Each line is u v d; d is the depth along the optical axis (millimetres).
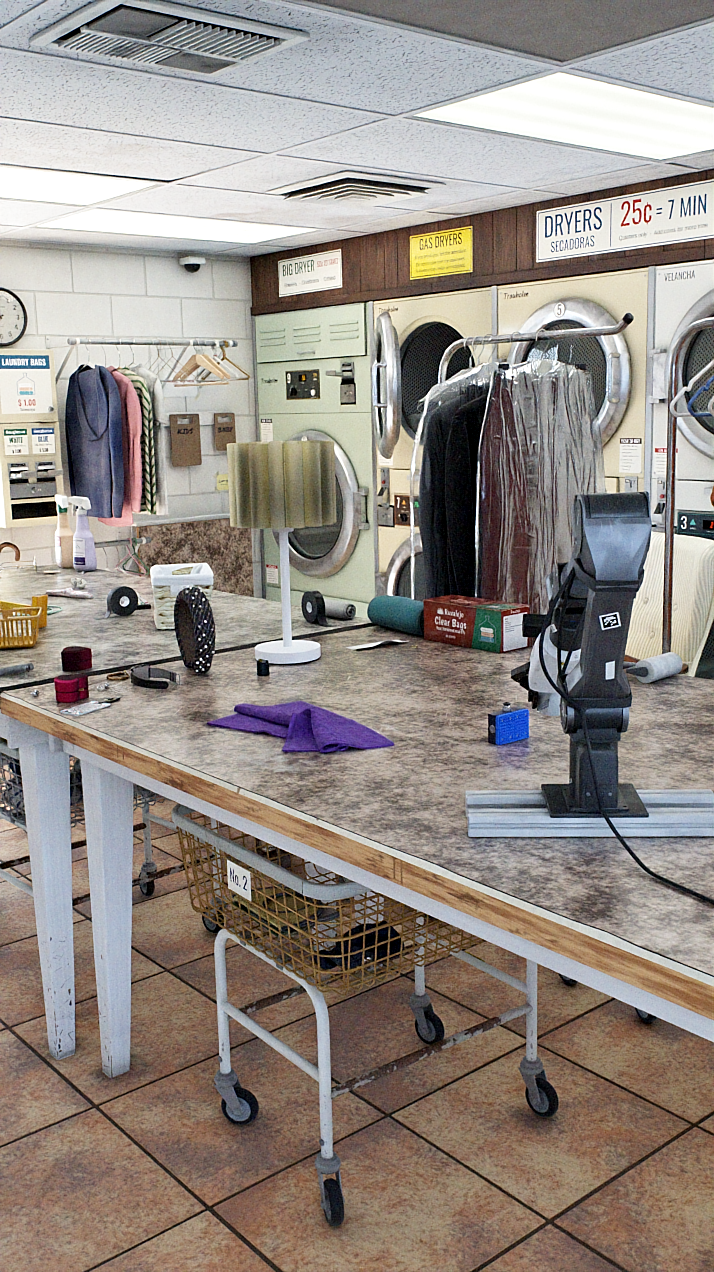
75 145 3640
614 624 1476
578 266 4771
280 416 6439
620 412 4691
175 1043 2827
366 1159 2375
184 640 2679
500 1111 2524
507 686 2428
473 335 5274
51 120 3344
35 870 2712
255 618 3257
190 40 2560
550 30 2652
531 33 2670
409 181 4340
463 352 6072
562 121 3514
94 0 2377
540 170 4251
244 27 2520
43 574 4245
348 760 1950
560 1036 2816
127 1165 2375
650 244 4511
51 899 2700
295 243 6010
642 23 2618
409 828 1631
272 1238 2156
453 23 2586
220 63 2758
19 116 3291
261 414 6570
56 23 2493
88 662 2670
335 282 5936
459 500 3052
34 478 5569
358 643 2902
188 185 4354
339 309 5920
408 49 2758
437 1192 2270
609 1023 2869
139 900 3655
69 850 2714
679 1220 2177
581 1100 2557
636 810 1573
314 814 1697
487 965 2579
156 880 3807
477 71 2956
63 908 2723
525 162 4102
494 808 1666
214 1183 2313
